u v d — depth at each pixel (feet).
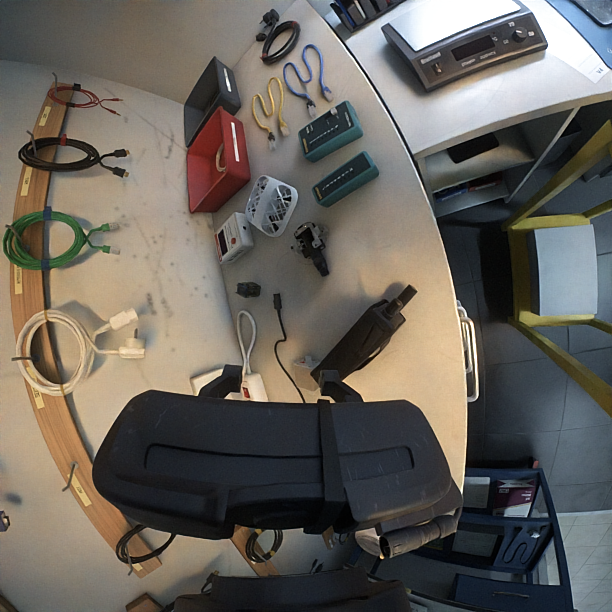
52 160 0.676
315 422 0.365
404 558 2.416
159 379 1.233
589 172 1.118
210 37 0.918
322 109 0.898
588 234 1.127
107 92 0.910
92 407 0.859
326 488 0.215
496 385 2.658
